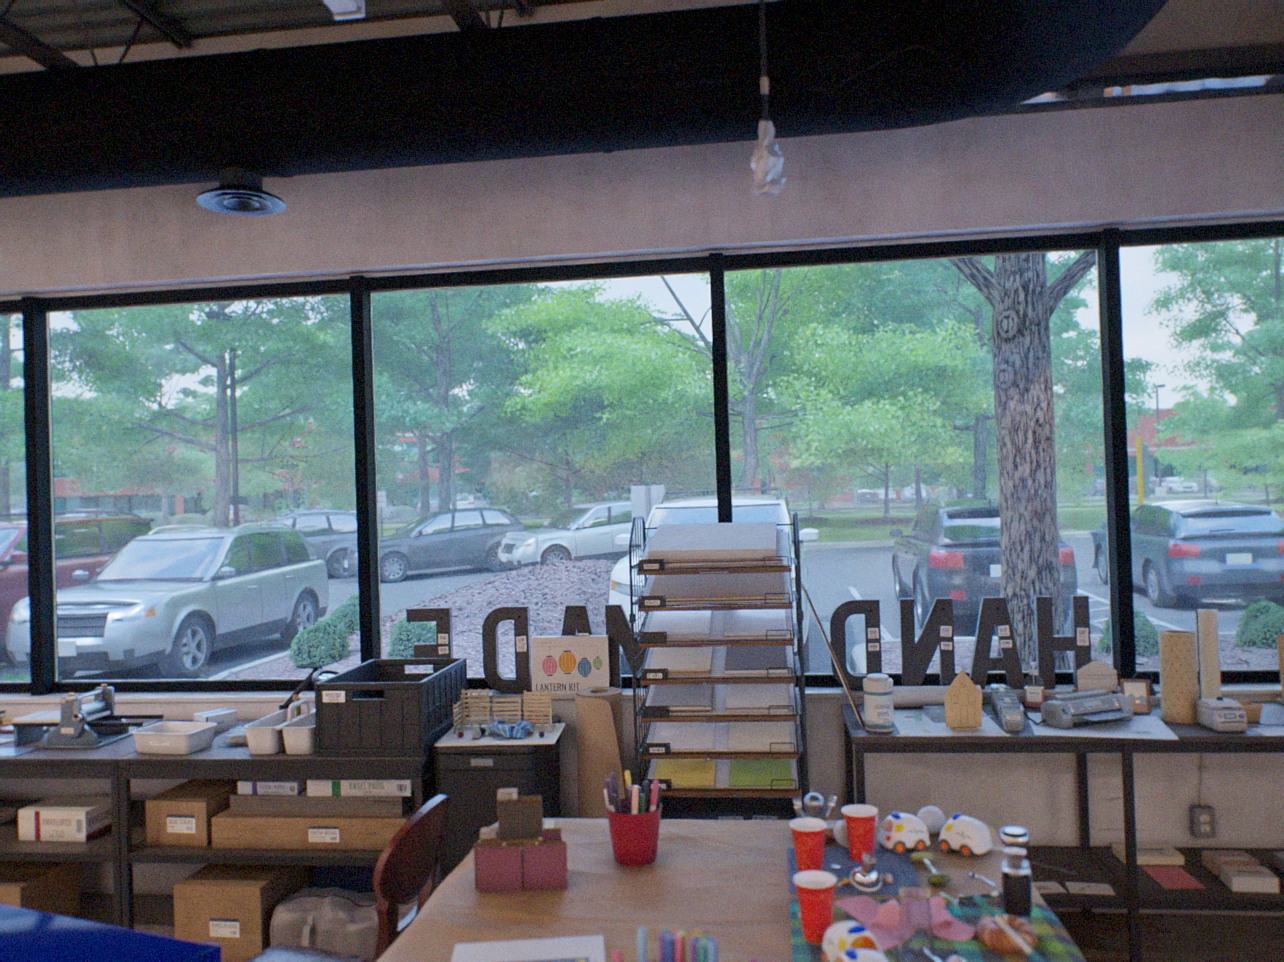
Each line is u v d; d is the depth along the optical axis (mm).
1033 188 4131
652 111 3367
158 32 4528
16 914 2044
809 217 4246
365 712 3767
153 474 33985
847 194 4227
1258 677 4117
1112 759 4072
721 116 3368
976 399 24158
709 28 3288
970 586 12428
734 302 31285
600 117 3388
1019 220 4137
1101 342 4225
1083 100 4126
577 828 2558
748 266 4384
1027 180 4135
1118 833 4067
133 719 4616
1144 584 15035
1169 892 3564
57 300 4801
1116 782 4070
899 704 4049
